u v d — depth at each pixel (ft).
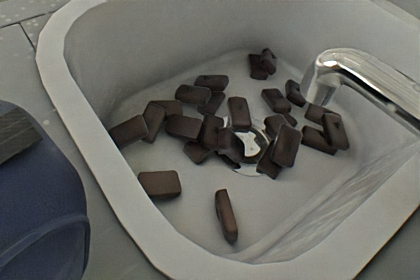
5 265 0.449
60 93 1.058
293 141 1.449
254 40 1.962
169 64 1.727
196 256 0.785
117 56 1.527
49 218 0.498
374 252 0.834
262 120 1.657
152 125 1.498
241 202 1.366
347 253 0.825
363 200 0.945
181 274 0.757
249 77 1.845
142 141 1.506
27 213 0.480
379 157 1.425
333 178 1.484
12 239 0.463
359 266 0.808
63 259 0.516
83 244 0.592
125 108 1.612
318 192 1.431
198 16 1.721
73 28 1.295
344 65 0.705
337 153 1.574
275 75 1.877
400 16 1.563
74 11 1.336
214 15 1.781
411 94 0.631
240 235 1.279
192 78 1.795
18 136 0.527
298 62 1.904
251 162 1.492
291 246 1.015
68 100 1.044
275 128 1.531
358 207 0.912
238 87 1.787
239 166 1.469
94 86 1.434
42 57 1.152
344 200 1.117
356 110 1.695
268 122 1.557
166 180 1.349
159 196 1.314
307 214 1.342
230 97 1.685
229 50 1.940
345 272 0.796
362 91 0.687
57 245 0.501
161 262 0.769
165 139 1.526
